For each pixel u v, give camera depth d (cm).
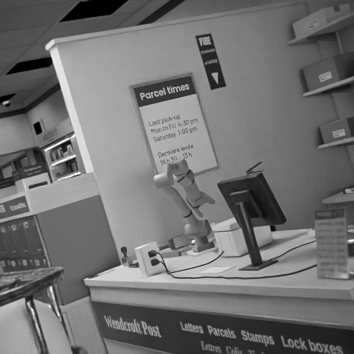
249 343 219.3
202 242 305.0
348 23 401.3
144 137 365.6
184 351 261.3
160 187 285.0
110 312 316.7
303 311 191.1
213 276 240.6
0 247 401.0
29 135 953.0
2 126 934.5
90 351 336.2
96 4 558.4
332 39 421.7
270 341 208.6
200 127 384.7
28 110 940.7
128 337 306.1
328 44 433.9
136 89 366.2
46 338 162.5
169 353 273.3
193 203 316.1
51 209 335.0
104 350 340.1
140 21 623.8
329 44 433.1
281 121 418.1
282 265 224.1
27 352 158.0
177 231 370.0
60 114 848.6
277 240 277.8
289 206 413.0
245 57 409.7
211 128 390.2
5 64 687.0
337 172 437.2
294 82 427.6
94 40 358.2
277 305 201.1
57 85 828.6
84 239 341.9
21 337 158.5
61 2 522.0
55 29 604.0
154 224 363.2
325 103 439.3
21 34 585.6
